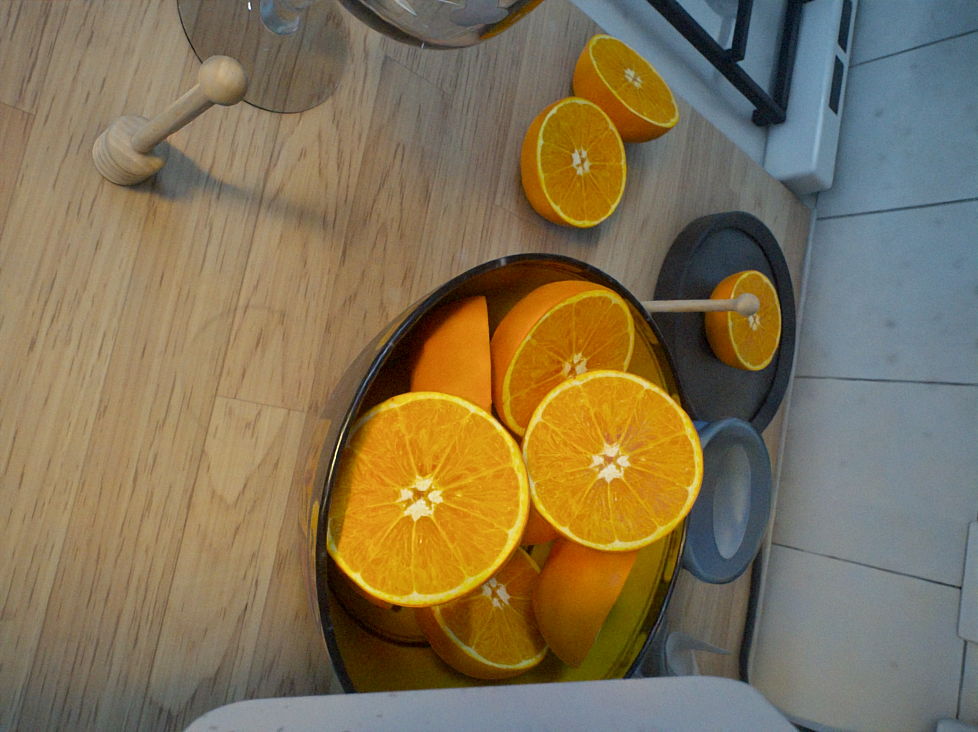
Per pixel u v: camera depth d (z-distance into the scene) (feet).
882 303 1.890
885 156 1.970
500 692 0.318
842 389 1.919
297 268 0.995
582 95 1.290
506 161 1.256
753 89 1.822
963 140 1.825
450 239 1.178
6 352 0.770
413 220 1.126
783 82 1.947
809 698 1.813
